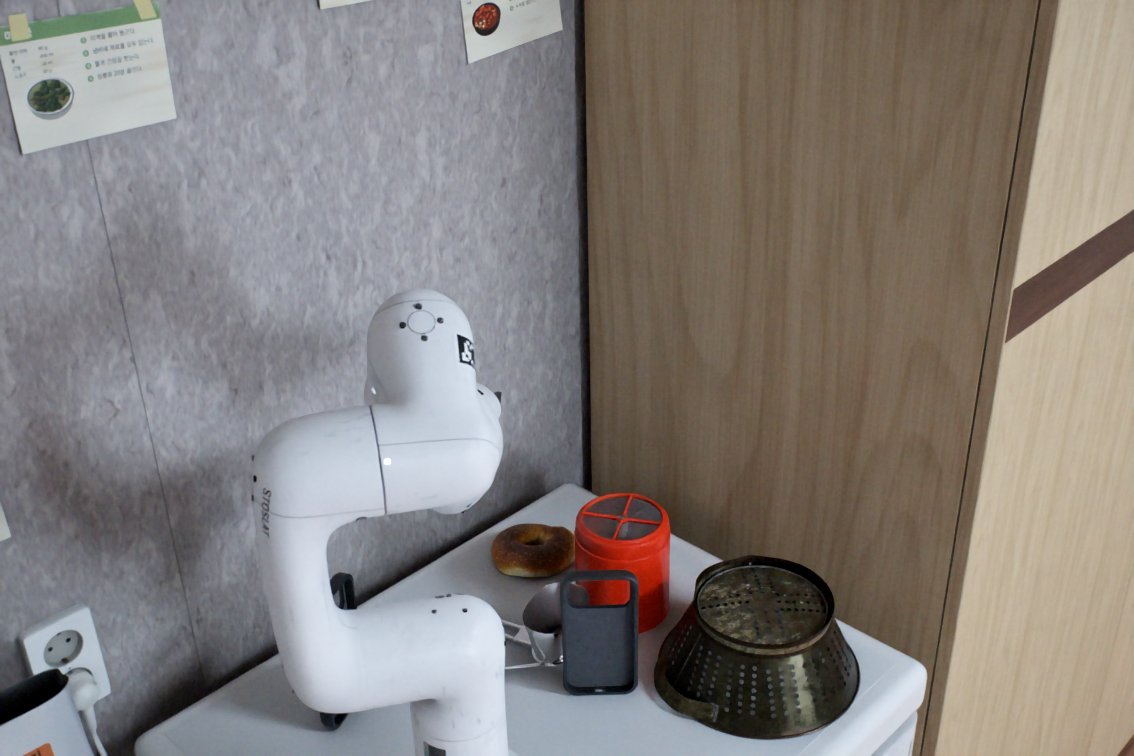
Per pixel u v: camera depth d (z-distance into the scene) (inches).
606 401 68.08
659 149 58.69
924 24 47.15
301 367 54.52
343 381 56.54
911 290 51.90
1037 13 44.19
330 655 37.99
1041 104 45.21
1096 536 68.54
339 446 34.22
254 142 49.10
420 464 34.57
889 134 49.91
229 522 54.46
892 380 54.26
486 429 35.34
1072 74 46.13
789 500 61.24
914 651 59.19
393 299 36.76
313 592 36.28
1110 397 62.19
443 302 36.72
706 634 51.44
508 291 62.48
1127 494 70.28
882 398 55.00
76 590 49.96
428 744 41.26
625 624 51.52
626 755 49.93
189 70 46.10
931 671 58.91
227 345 51.33
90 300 46.27
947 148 48.38
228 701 53.01
